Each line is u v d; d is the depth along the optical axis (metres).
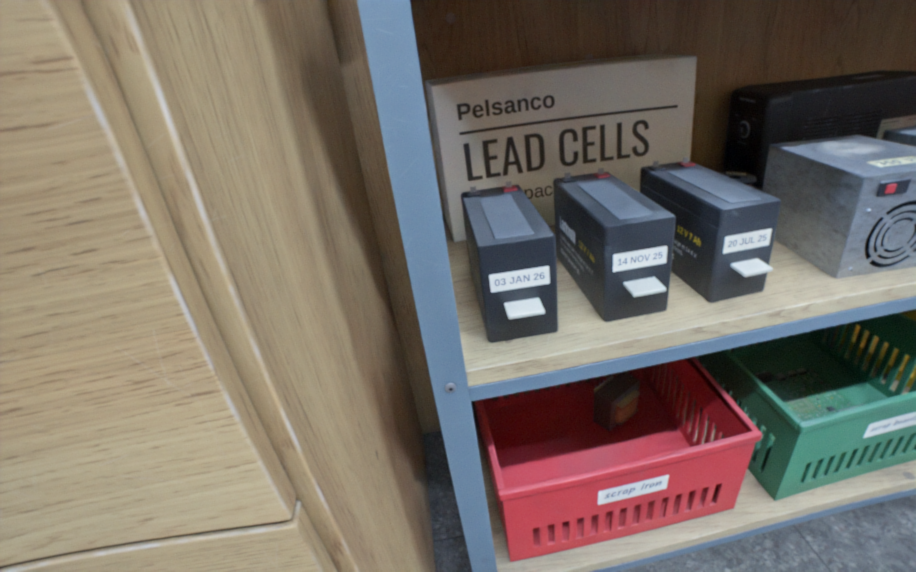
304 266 0.289
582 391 0.863
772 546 0.657
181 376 0.172
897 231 0.424
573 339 0.419
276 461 0.216
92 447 0.184
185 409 0.180
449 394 0.407
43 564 0.216
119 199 0.138
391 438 0.521
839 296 0.420
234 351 0.191
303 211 0.307
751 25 0.654
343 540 0.261
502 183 0.607
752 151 0.649
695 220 0.434
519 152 0.590
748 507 0.616
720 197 0.414
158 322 0.160
